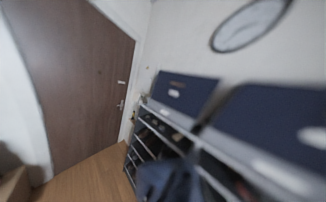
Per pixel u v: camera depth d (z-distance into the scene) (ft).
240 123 1.185
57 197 3.019
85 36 2.221
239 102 1.174
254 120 1.110
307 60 1.374
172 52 2.676
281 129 1.012
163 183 1.470
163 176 1.481
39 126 2.362
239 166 1.184
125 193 3.408
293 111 0.966
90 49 2.389
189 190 1.286
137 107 4.207
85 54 2.358
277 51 1.491
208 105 2.098
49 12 1.790
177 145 1.926
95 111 3.327
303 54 1.388
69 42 2.080
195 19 2.200
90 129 3.542
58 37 1.952
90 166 3.922
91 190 3.271
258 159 1.116
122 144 5.472
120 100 4.018
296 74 1.414
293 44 1.425
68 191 3.157
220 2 1.899
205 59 2.082
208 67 2.049
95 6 2.153
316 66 1.347
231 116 1.235
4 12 1.576
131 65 3.586
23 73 1.843
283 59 1.464
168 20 2.715
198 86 1.488
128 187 3.585
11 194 2.173
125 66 3.398
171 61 2.720
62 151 3.149
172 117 1.879
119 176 3.838
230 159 1.249
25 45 1.761
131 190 3.529
